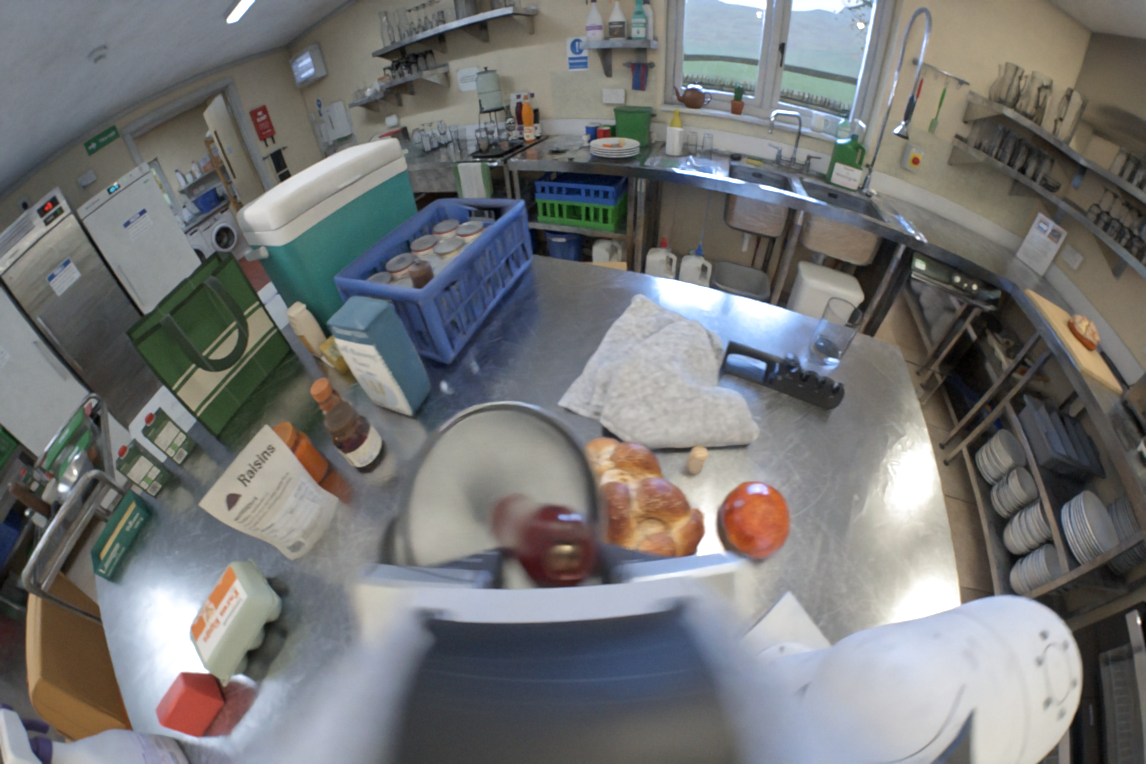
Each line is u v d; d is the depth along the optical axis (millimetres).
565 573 101
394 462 530
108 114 880
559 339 697
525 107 1858
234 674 276
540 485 195
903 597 320
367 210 739
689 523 388
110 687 363
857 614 324
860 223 1168
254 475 341
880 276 1414
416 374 571
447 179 1993
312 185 581
